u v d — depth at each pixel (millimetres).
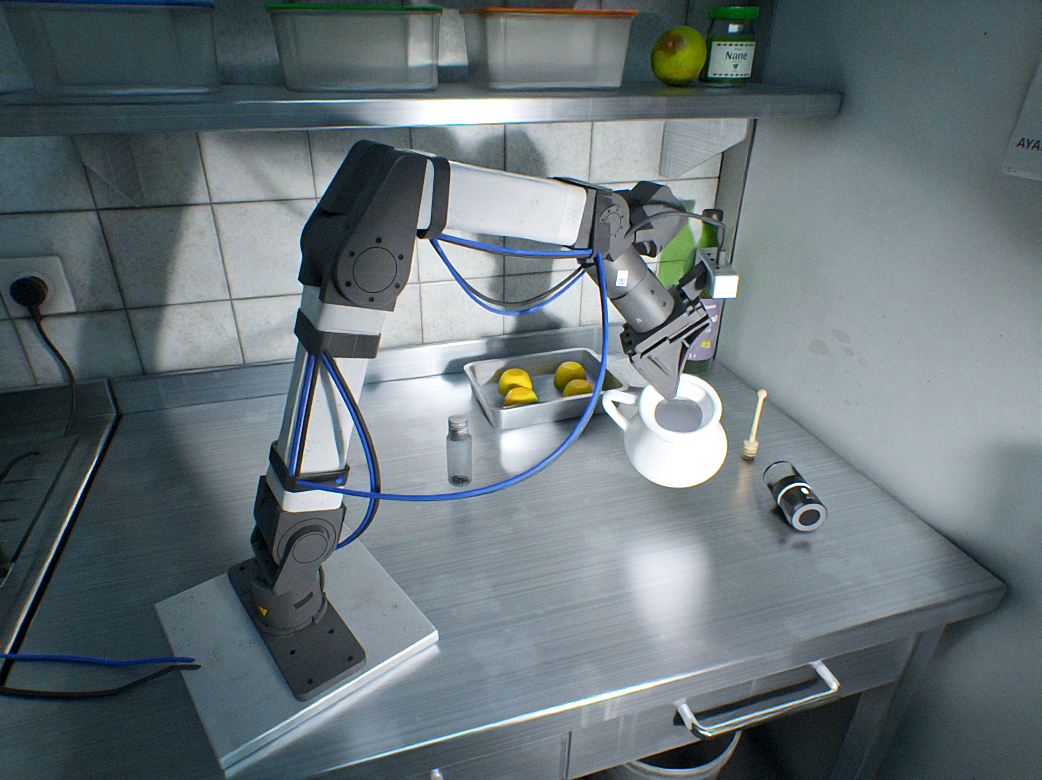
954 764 841
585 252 632
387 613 670
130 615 682
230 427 1009
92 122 644
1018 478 712
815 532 808
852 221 888
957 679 820
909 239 806
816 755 1109
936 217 767
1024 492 708
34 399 990
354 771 549
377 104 710
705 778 989
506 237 1108
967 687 808
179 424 1016
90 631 663
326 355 525
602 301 611
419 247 1073
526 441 983
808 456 955
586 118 783
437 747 566
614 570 747
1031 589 714
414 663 634
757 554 772
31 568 736
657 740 722
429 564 752
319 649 618
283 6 713
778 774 1224
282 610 618
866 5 822
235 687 593
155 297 990
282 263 1021
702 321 715
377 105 711
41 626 668
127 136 873
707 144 984
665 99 801
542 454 953
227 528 804
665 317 720
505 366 1131
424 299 1117
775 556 770
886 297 850
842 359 937
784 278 1033
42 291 903
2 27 797
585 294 1203
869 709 883
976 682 795
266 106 681
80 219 914
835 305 937
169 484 881
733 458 949
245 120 681
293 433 565
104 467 913
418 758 565
